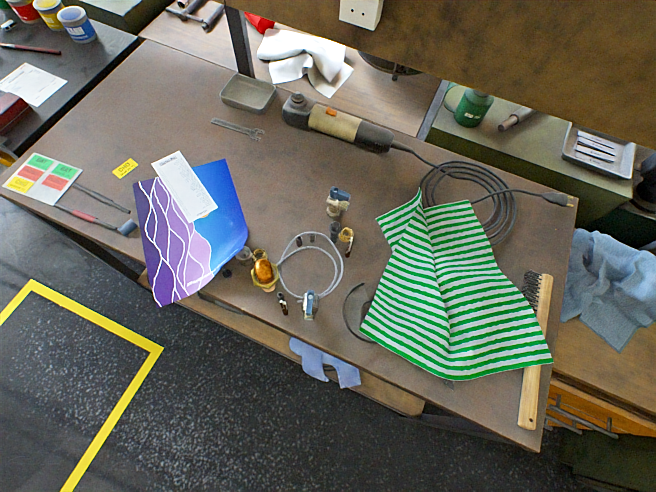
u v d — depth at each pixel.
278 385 1.378
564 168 0.826
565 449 1.299
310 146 0.824
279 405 1.348
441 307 0.635
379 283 0.680
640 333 0.764
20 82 0.873
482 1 0.556
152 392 1.349
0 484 1.208
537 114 0.899
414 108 0.959
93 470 1.235
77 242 0.974
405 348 0.604
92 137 0.810
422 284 0.662
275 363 1.413
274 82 0.978
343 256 0.706
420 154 0.827
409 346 0.605
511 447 1.318
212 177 0.775
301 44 0.985
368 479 1.256
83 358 1.392
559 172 0.821
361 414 1.346
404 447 1.304
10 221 1.636
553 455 1.313
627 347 0.750
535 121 0.888
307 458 1.276
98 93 0.869
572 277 0.795
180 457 1.262
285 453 1.280
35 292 1.498
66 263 1.559
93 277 1.536
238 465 1.259
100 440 1.274
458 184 0.794
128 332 1.441
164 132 0.825
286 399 1.358
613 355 0.741
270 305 0.657
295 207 0.751
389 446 1.303
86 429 1.288
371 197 0.770
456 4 0.575
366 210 0.755
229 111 0.861
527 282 0.681
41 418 1.298
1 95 0.853
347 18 0.638
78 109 0.844
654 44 0.511
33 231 1.619
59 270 1.544
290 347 1.252
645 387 0.716
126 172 0.771
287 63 0.979
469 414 0.590
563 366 0.727
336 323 0.647
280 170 0.791
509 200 0.781
